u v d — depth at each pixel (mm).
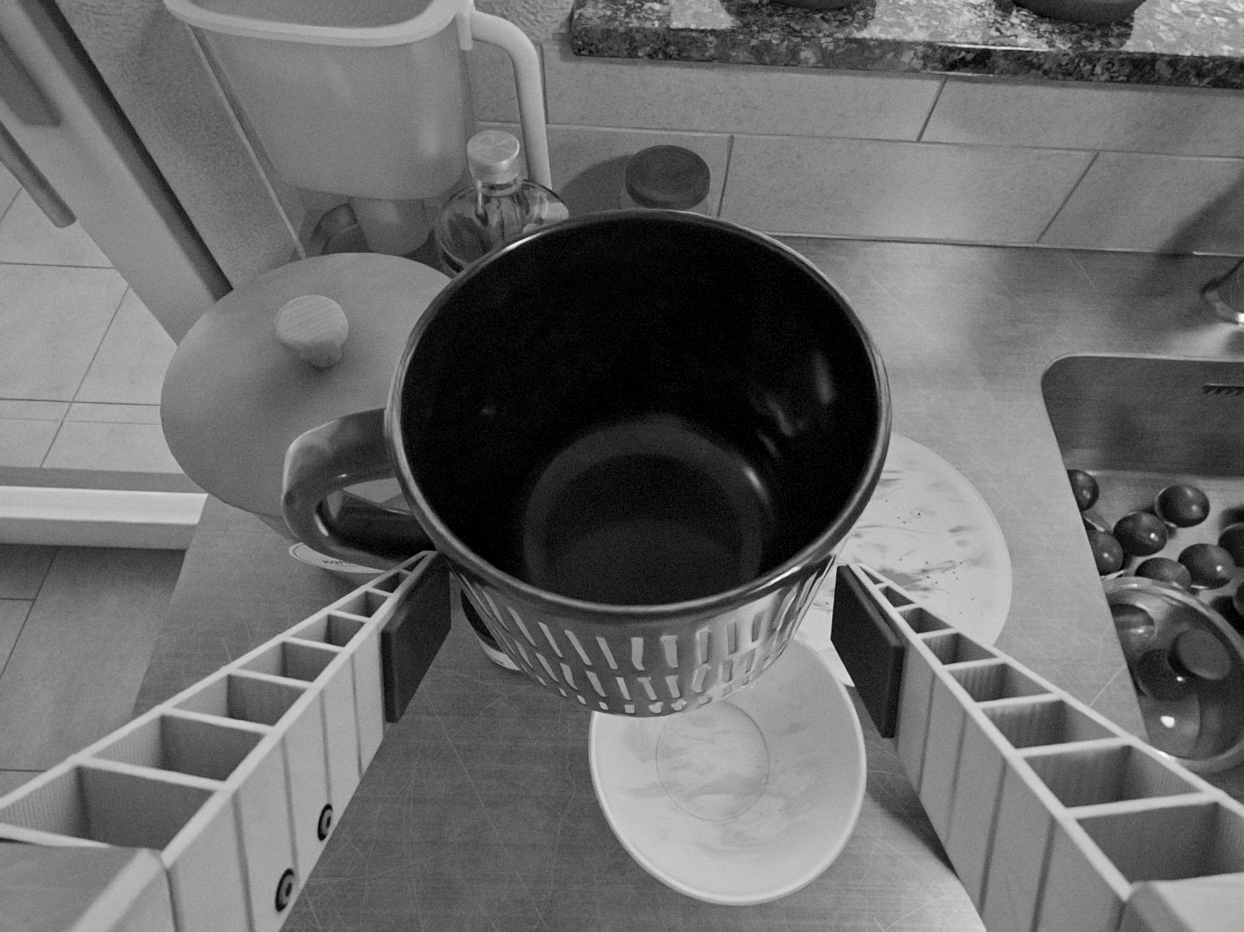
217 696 90
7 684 1324
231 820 69
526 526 193
